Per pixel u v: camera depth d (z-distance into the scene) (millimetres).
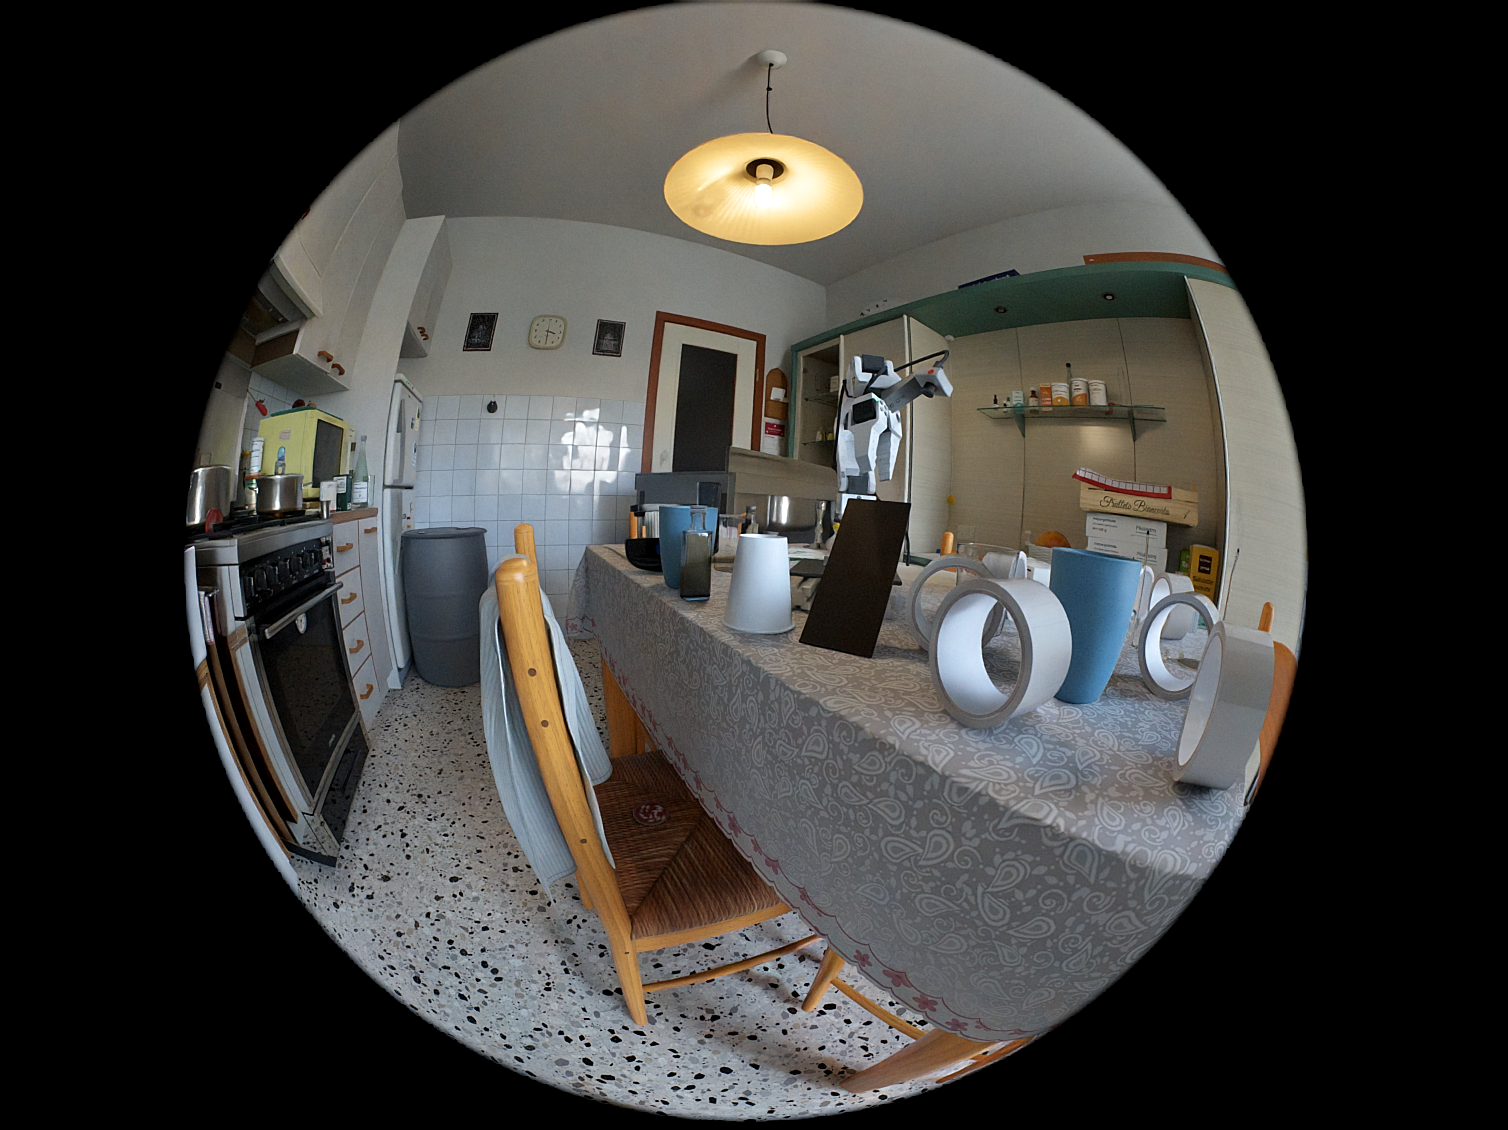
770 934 650
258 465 587
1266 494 450
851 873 231
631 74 735
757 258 2692
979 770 178
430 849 666
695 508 521
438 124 564
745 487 1735
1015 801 146
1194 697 133
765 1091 194
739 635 408
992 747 200
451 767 1051
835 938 236
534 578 250
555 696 265
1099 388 1257
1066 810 128
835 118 1084
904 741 216
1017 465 1870
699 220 969
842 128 1155
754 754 343
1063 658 195
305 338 596
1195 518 846
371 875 457
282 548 490
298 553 595
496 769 279
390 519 1397
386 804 743
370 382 1185
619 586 722
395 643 1451
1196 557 846
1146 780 125
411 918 408
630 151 1365
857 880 225
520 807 267
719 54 653
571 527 2418
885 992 445
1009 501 1934
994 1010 93
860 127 1121
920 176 1418
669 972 519
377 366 1187
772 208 956
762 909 393
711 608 507
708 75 808
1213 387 651
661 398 2584
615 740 1043
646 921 336
